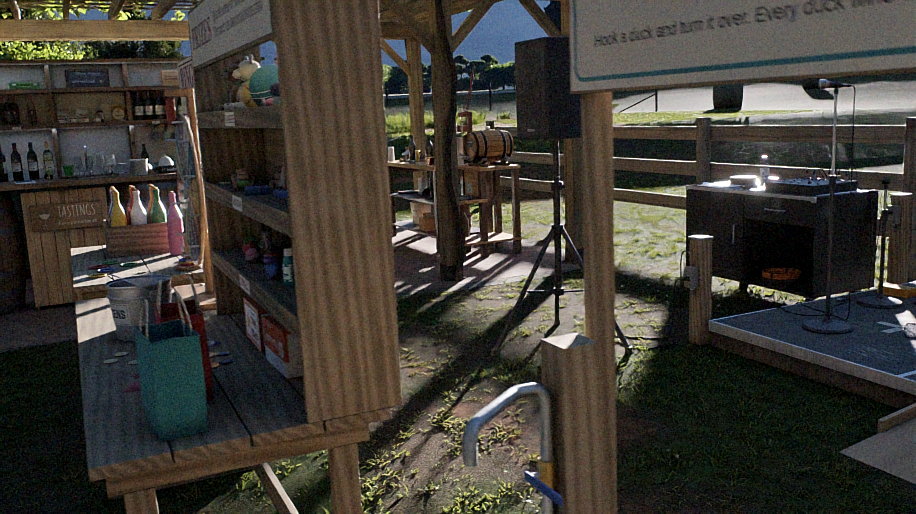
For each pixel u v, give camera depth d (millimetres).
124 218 4076
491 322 5485
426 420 3795
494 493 3046
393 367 1815
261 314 2289
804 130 6985
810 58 941
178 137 2983
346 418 1783
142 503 1698
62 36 8478
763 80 1008
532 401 3981
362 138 1710
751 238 5843
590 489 1376
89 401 1949
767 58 997
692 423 3625
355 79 1686
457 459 3357
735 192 5826
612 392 1456
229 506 3034
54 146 8094
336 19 1652
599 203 1387
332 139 1683
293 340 2047
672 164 8552
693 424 3613
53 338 5541
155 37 8861
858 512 2770
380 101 1716
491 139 7802
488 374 4414
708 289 4736
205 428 1725
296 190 1665
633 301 5895
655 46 1179
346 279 1738
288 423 1754
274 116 1694
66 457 3535
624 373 4335
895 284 5190
